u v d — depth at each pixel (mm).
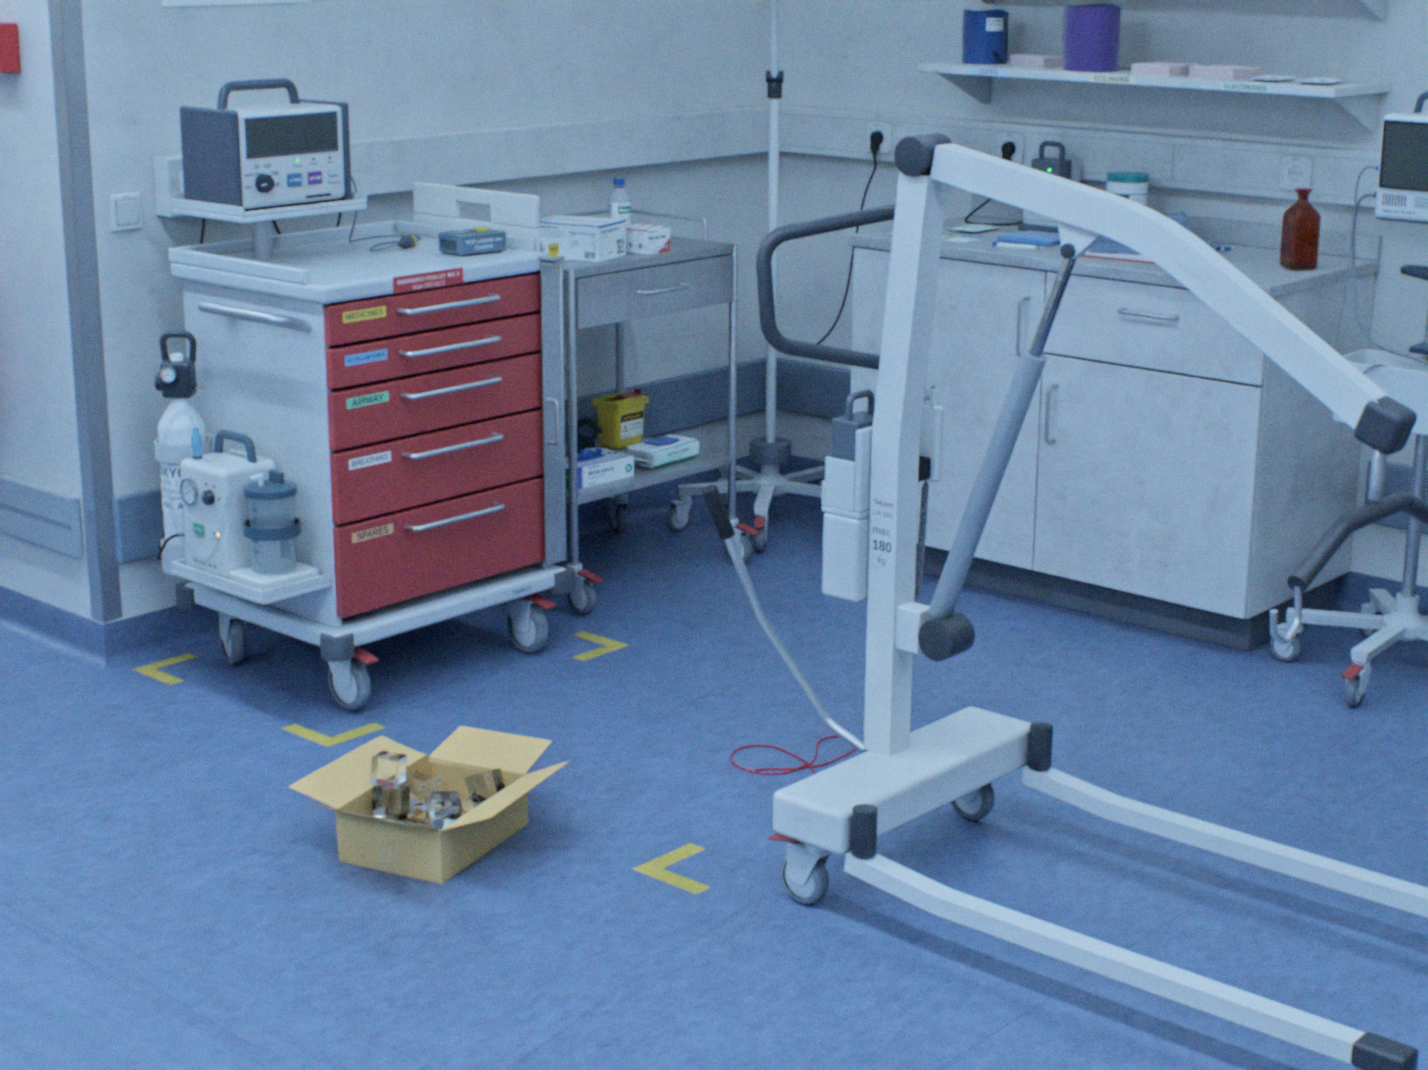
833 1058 3305
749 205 6467
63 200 4787
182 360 4734
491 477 4909
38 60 4749
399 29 5355
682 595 5612
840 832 3690
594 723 4703
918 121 6050
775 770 4445
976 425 5511
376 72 5327
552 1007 3458
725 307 6471
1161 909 3816
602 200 6000
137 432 5000
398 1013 3435
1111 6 5380
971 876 3949
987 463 3672
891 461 3799
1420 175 4666
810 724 4705
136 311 4937
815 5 6288
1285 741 4615
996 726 4090
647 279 5430
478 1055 3308
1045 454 5387
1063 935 3445
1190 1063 3291
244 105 4769
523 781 4064
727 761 4492
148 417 5015
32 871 3939
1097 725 4706
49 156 4793
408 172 5383
